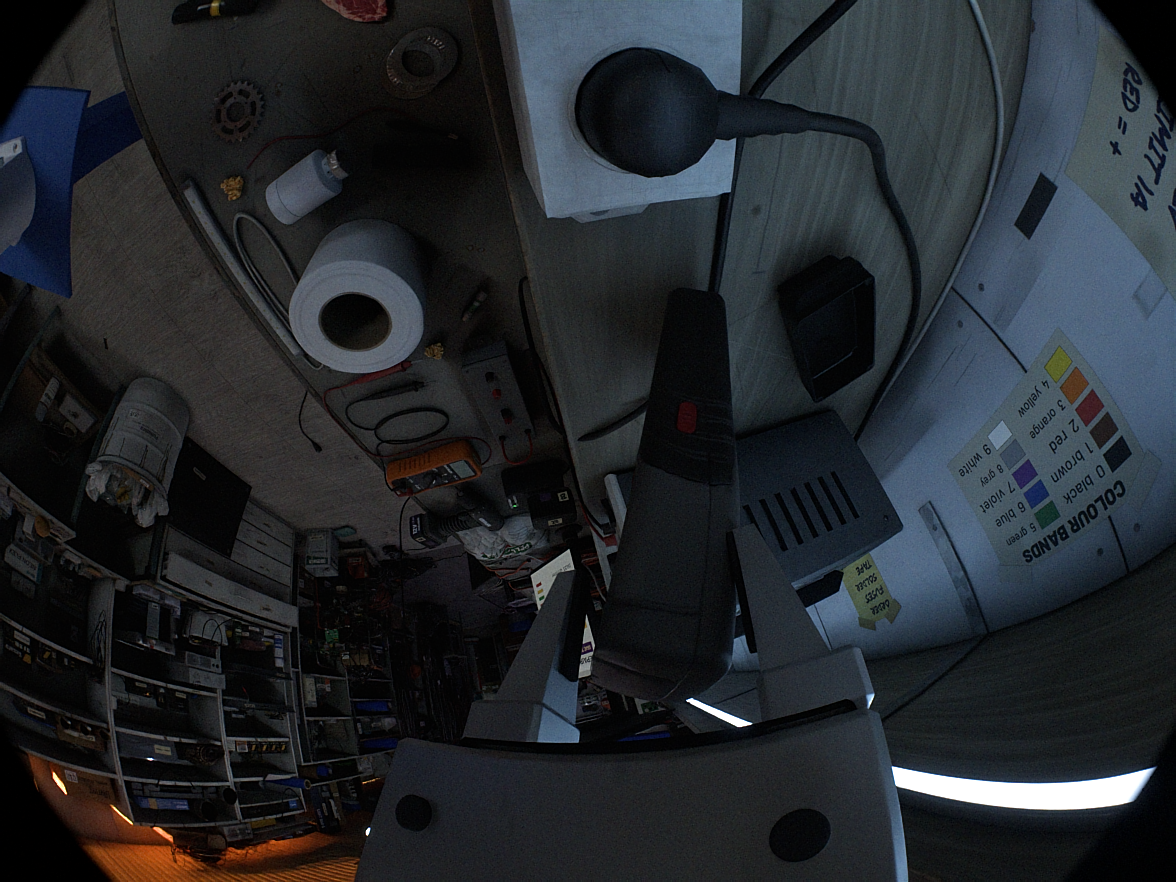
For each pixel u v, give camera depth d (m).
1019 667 0.140
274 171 0.286
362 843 1.356
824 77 0.116
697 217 0.175
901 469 0.388
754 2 0.087
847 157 0.154
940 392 0.306
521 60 0.074
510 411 0.661
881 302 0.258
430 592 4.056
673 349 0.153
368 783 2.422
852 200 0.177
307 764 1.648
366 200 0.360
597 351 0.235
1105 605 0.090
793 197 0.173
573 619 0.091
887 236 0.203
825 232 0.195
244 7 0.113
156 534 1.114
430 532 0.910
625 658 0.079
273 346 0.460
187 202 0.253
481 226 0.433
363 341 0.411
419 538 0.911
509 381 0.604
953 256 0.228
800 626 0.061
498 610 5.413
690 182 0.116
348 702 2.486
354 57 0.228
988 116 0.117
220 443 1.513
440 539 0.950
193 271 0.868
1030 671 0.123
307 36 0.186
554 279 0.187
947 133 0.135
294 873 0.703
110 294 0.703
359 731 2.405
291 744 1.604
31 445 0.560
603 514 0.436
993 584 0.247
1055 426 0.171
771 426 0.374
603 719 0.865
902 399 0.366
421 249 0.426
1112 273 0.085
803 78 0.117
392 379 0.585
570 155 0.101
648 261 0.191
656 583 0.085
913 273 0.233
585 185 0.110
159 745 0.668
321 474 1.950
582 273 0.188
